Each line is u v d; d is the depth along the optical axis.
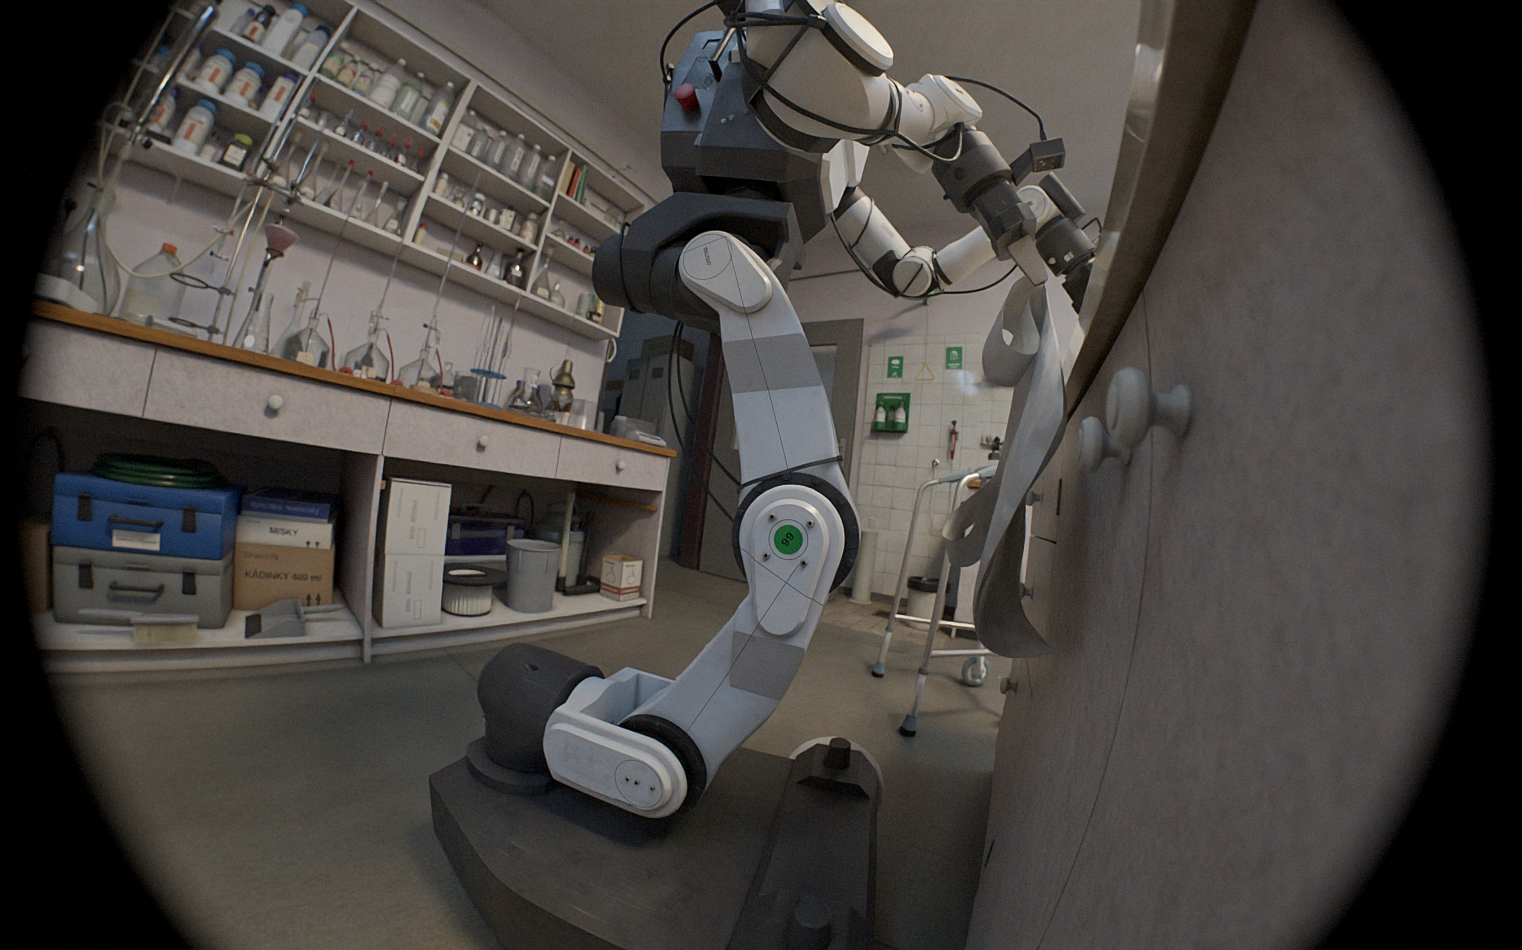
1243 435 0.091
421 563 1.147
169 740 0.387
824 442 0.482
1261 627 0.072
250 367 0.699
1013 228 0.440
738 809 0.555
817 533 0.427
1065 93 1.631
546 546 1.701
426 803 0.568
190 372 0.579
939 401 2.947
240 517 0.830
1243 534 0.088
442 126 1.489
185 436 0.859
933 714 1.257
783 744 1.034
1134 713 0.147
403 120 1.236
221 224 0.879
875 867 0.437
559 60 1.851
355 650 0.972
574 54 1.818
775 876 0.407
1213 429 0.111
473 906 0.404
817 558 0.424
